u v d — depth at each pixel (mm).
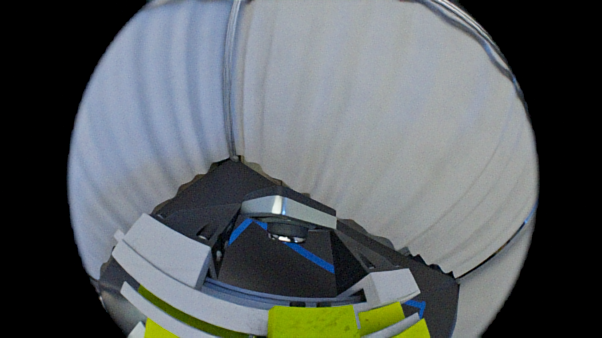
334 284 306
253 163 785
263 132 450
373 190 365
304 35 224
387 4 90
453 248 261
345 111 281
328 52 221
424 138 220
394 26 124
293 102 348
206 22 171
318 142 381
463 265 263
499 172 104
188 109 312
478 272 171
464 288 204
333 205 463
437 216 264
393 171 305
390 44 156
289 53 263
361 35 172
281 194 78
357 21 157
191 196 407
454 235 261
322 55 230
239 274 285
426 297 253
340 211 444
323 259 356
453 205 222
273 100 363
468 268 230
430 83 158
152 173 281
